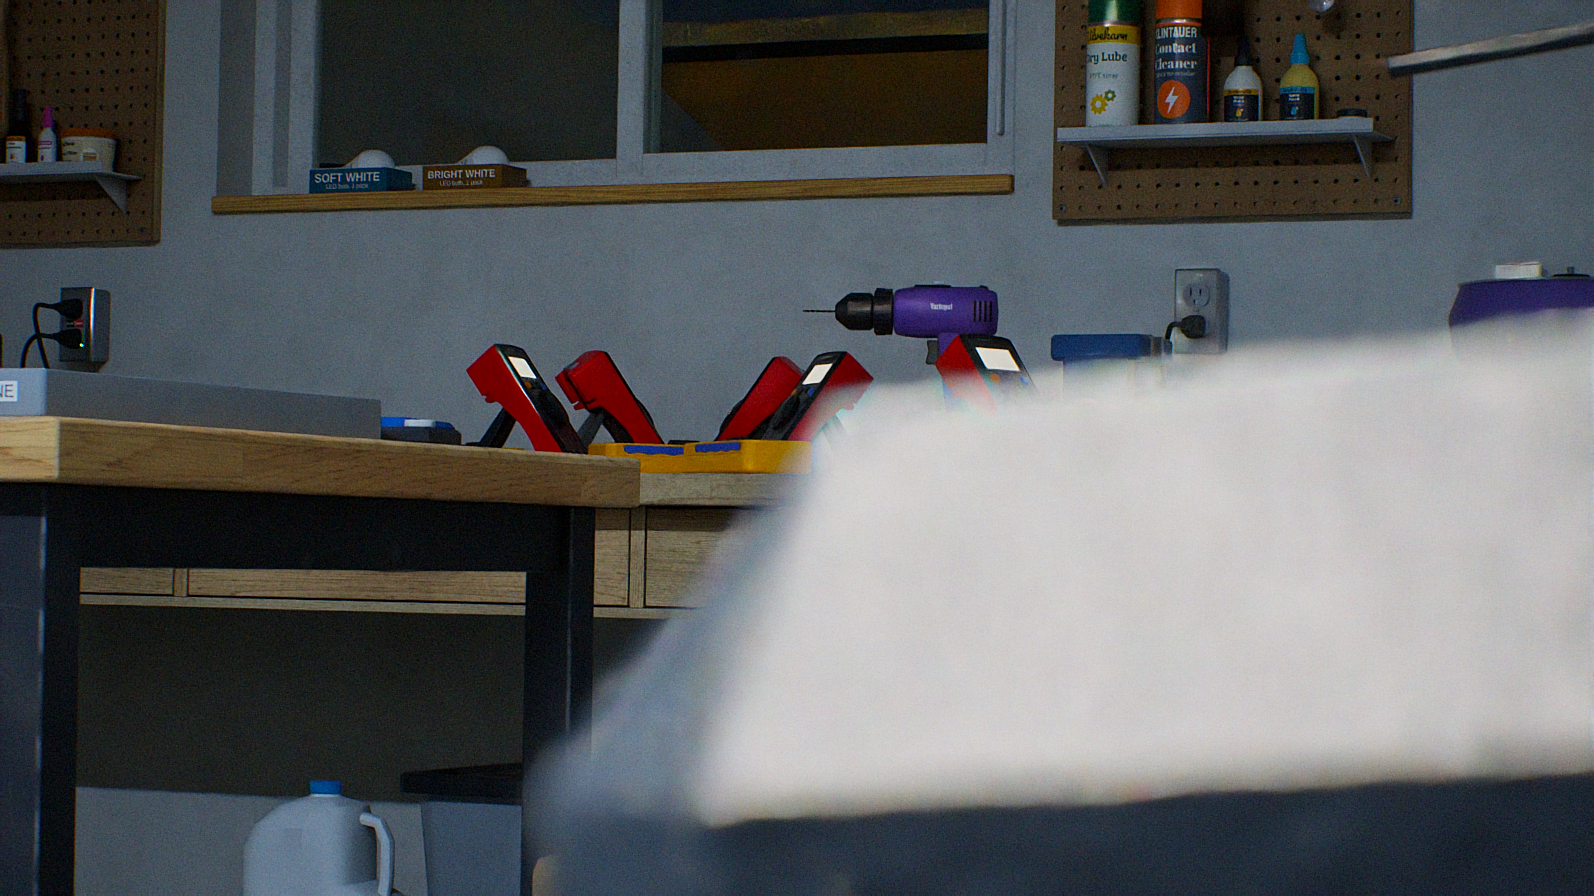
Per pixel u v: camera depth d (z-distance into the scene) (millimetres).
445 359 5068
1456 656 102
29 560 2182
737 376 4888
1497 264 4433
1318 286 4570
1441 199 4510
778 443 4191
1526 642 102
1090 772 104
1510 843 99
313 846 4529
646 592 4267
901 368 4793
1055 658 108
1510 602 103
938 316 4250
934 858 106
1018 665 108
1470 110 4500
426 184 5079
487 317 5043
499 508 2707
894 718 108
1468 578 105
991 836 105
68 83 5307
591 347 4977
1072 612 109
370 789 5093
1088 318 4691
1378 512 108
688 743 113
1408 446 110
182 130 5255
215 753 5197
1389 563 106
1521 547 105
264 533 2417
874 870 106
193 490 2341
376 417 2556
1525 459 107
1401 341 4525
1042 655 108
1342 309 4556
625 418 4593
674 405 4924
